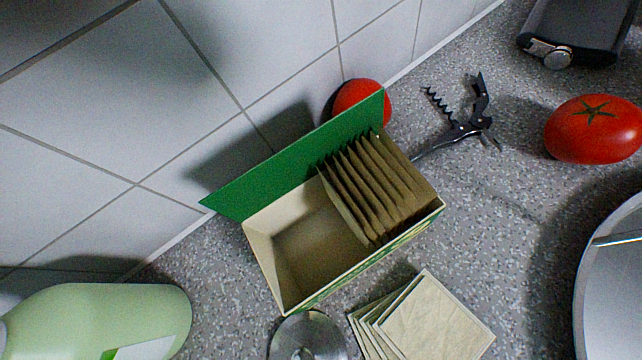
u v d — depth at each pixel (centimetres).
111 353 17.5
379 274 24.5
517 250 23.5
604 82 28.4
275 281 19.9
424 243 25.0
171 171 22.0
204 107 19.6
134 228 24.1
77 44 12.8
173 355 24.2
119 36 13.6
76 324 16.1
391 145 19.0
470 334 20.1
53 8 11.5
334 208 27.6
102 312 17.4
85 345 16.0
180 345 24.2
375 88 25.4
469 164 27.3
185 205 26.2
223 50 17.4
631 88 27.7
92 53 13.4
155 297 22.4
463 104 30.2
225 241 28.3
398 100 31.8
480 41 33.3
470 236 24.6
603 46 27.2
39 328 15.1
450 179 27.0
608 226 21.4
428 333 20.6
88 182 18.2
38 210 17.5
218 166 25.1
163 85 16.7
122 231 23.5
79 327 16.1
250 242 20.0
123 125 16.9
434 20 29.5
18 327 14.7
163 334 21.8
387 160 19.1
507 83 30.3
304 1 18.4
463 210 25.6
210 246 28.3
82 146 16.3
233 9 16.0
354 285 24.5
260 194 19.0
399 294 22.8
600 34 28.0
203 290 26.6
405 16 26.0
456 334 20.3
